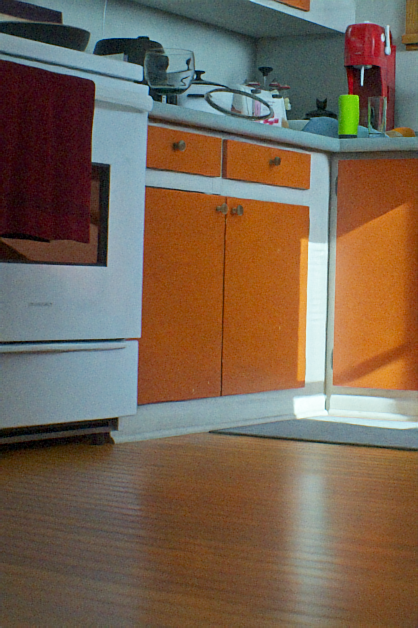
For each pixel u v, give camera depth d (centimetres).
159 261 362.9
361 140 435.2
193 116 368.8
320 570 200.0
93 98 316.7
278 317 414.6
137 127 340.6
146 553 207.8
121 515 240.8
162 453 329.7
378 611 174.9
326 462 323.0
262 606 176.0
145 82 417.0
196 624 165.1
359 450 348.1
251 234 401.7
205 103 438.4
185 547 214.0
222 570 197.7
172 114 360.7
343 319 439.3
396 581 193.5
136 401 340.8
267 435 371.1
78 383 321.3
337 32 507.7
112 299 332.1
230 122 384.3
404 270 430.4
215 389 385.4
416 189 430.0
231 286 392.6
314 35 512.1
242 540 221.7
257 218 404.5
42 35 323.5
